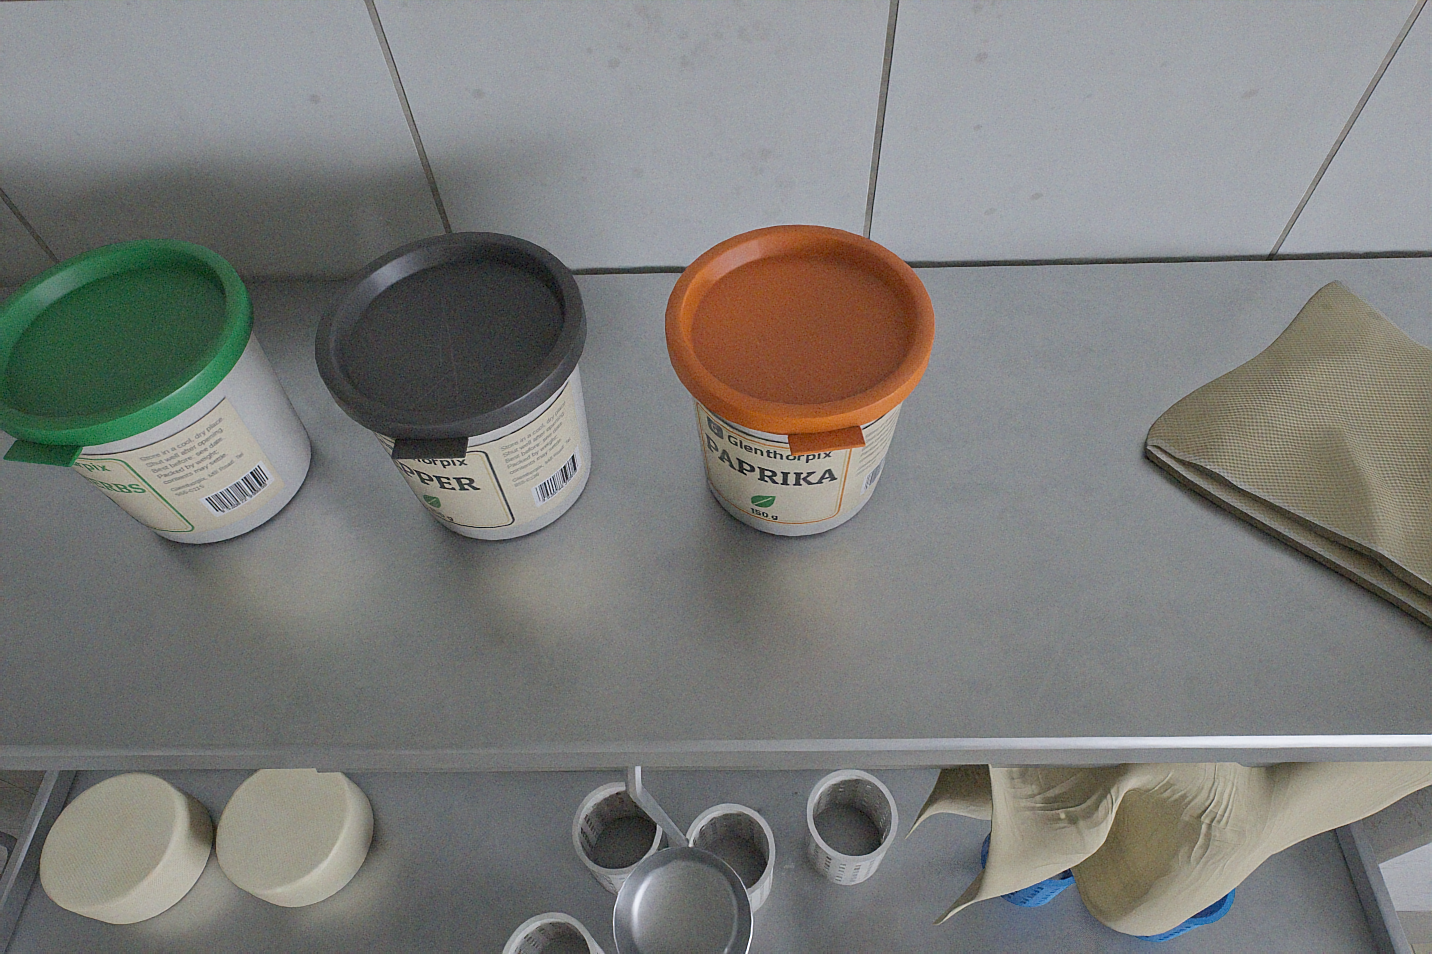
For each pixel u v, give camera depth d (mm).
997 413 402
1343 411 385
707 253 335
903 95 386
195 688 341
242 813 878
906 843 911
